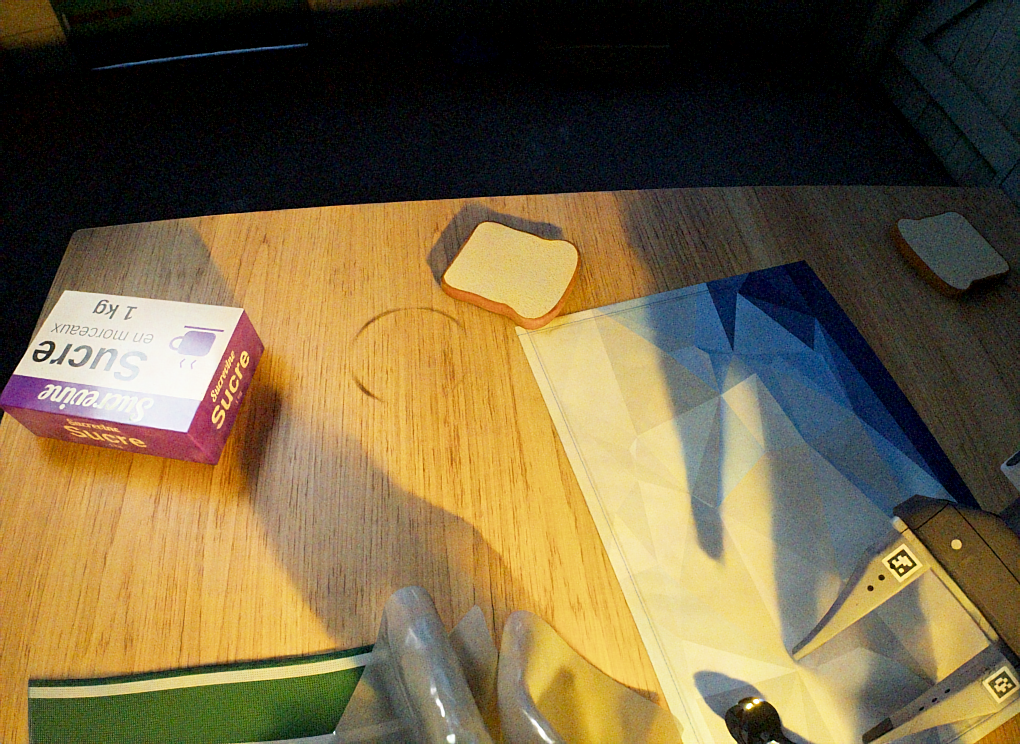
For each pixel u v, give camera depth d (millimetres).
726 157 1867
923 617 398
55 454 449
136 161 1801
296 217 598
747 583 411
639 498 444
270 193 1718
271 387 489
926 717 307
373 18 2126
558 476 453
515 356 512
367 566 413
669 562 418
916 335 538
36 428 440
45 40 1968
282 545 418
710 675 378
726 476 455
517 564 416
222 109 1952
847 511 441
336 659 378
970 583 298
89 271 555
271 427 469
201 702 359
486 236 570
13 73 2044
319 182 1748
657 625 395
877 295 563
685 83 2098
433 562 415
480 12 2154
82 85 2059
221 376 440
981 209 646
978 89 1688
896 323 545
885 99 2126
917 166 1902
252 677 369
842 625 333
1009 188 1511
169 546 414
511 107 1976
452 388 493
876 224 620
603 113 1973
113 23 1973
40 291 1505
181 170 1775
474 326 528
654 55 2007
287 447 460
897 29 1984
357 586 405
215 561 410
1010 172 1499
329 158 1809
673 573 414
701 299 551
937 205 644
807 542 428
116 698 356
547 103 1995
